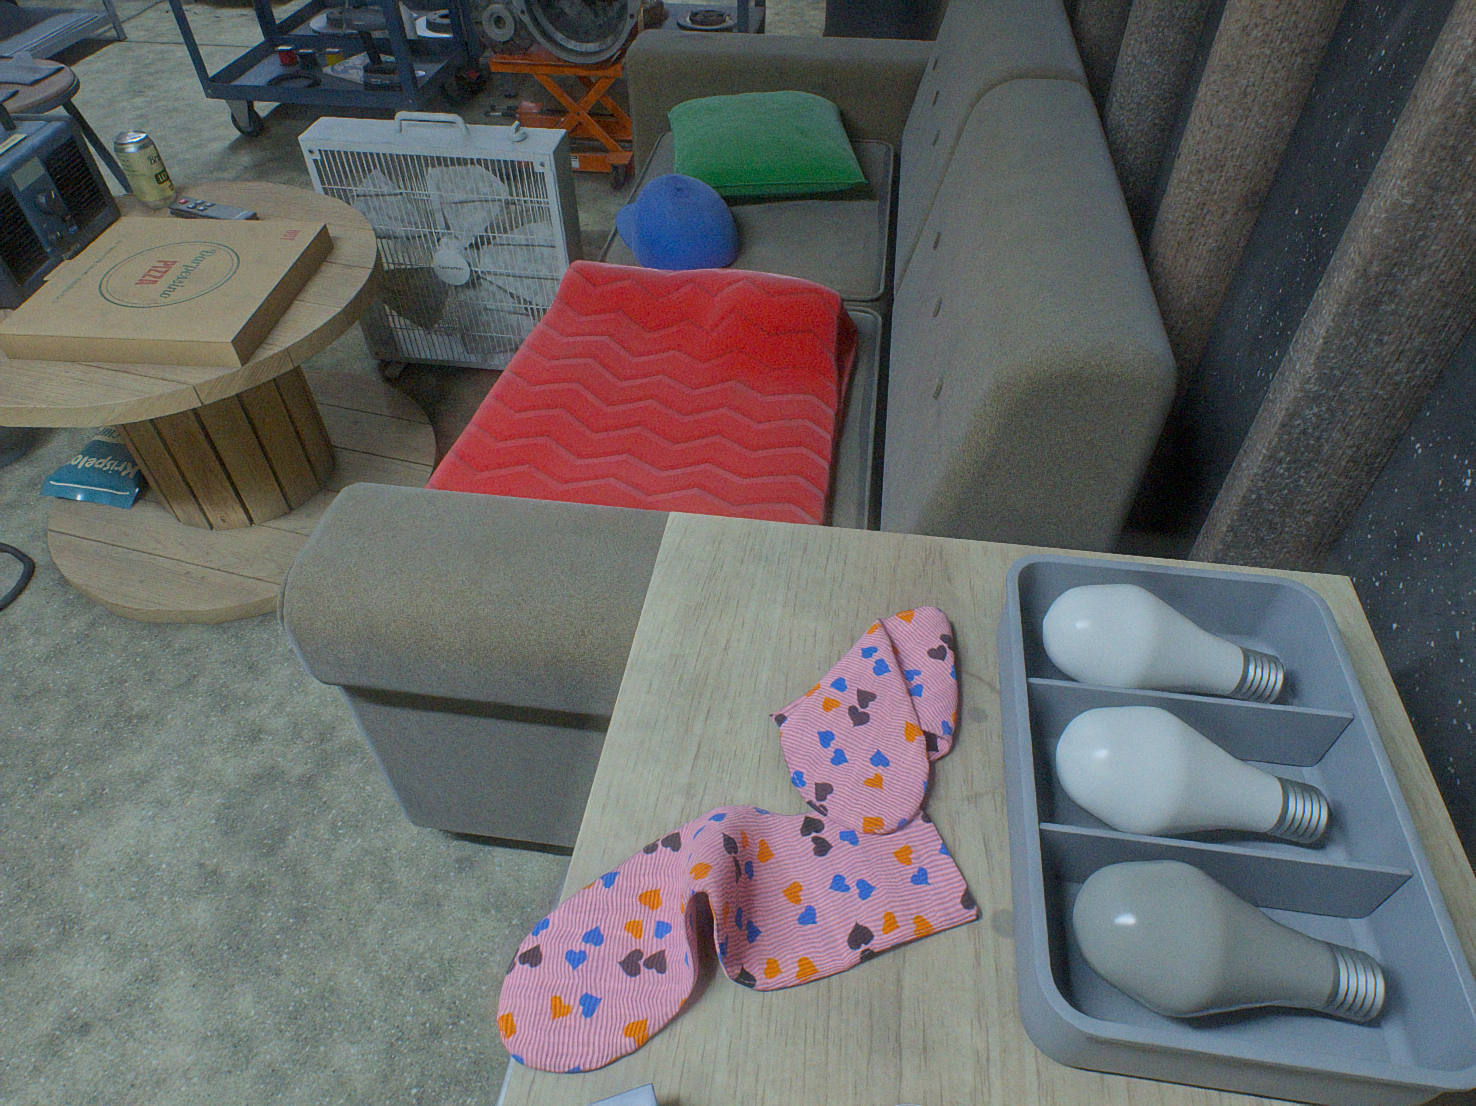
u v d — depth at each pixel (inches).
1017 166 42.77
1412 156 22.09
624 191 111.11
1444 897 16.24
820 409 51.51
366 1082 44.98
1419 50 28.38
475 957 49.05
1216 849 14.96
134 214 67.77
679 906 15.98
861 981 15.33
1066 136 44.42
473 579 36.69
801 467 47.73
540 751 43.04
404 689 38.84
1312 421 27.36
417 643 36.60
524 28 103.05
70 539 68.81
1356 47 32.30
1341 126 32.75
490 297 81.33
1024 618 20.38
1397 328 25.01
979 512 37.38
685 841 16.79
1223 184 38.37
